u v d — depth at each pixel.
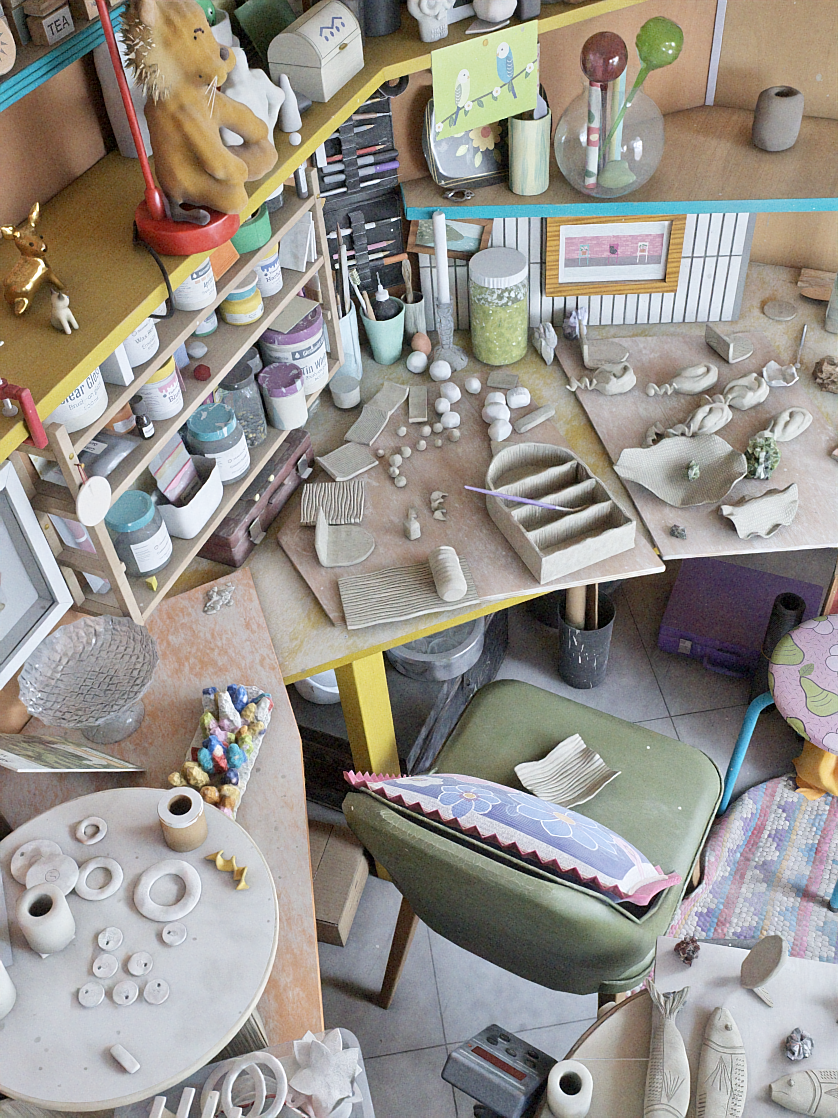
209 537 1.668
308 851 1.331
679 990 1.236
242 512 1.685
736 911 2.024
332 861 2.051
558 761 1.731
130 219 1.237
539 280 2.007
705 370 1.896
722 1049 1.205
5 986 1.044
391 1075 1.871
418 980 1.982
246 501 1.701
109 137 1.356
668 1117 1.160
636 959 1.404
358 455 1.837
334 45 1.402
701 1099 1.174
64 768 1.258
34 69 1.077
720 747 2.277
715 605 2.429
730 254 1.955
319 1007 1.198
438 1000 1.956
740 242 1.933
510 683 1.869
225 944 1.124
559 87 1.879
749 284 2.138
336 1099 1.042
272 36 1.472
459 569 1.597
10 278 1.100
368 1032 1.924
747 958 1.262
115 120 1.314
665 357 1.980
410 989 1.971
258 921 1.143
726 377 1.928
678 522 1.688
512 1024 1.916
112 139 1.362
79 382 1.055
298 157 1.331
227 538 1.650
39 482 1.387
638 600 2.572
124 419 1.427
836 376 1.867
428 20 1.507
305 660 1.562
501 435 1.830
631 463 1.738
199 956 1.113
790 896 2.037
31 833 1.208
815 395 1.890
